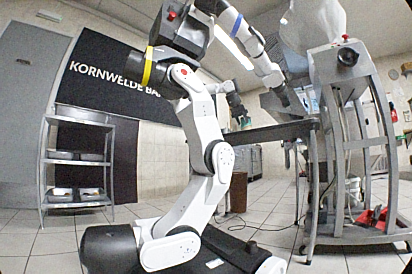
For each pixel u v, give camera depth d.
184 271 0.359
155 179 1.922
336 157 0.501
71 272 0.324
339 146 0.495
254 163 3.324
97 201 0.952
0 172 0.535
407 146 1.239
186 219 0.431
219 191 0.495
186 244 0.365
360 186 0.933
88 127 1.091
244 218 1.159
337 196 0.464
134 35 1.892
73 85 1.202
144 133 1.903
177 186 2.197
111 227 0.332
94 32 1.369
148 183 1.828
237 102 0.831
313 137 0.530
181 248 0.353
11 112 0.674
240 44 0.549
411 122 1.191
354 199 0.637
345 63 0.429
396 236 0.195
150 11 1.632
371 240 0.281
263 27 1.483
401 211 0.378
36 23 0.754
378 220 0.369
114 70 1.612
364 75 0.409
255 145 3.527
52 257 0.354
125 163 1.623
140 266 0.360
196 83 0.509
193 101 0.499
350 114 0.742
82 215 0.971
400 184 0.726
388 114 0.328
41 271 0.237
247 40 0.549
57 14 0.908
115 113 1.593
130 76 0.443
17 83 0.710
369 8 0.873
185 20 0.498
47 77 0.976
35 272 0.212
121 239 0.306
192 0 1.518
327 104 0.549
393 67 1.452
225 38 2.193
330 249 0.456
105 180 1.277
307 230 0.564
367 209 0.507
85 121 0.960
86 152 1.282
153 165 1.938
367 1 0.793
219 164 0.491
